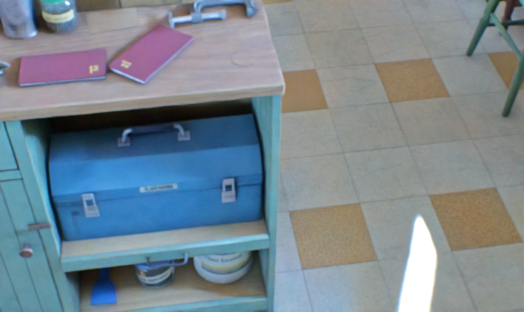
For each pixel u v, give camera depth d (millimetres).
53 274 1842
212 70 1540
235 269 2057
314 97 2792
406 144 2619
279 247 2302
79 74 1514
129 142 1774
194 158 1756
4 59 1565
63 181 1723
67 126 1904
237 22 1658
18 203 1652
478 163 2555
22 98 1478
